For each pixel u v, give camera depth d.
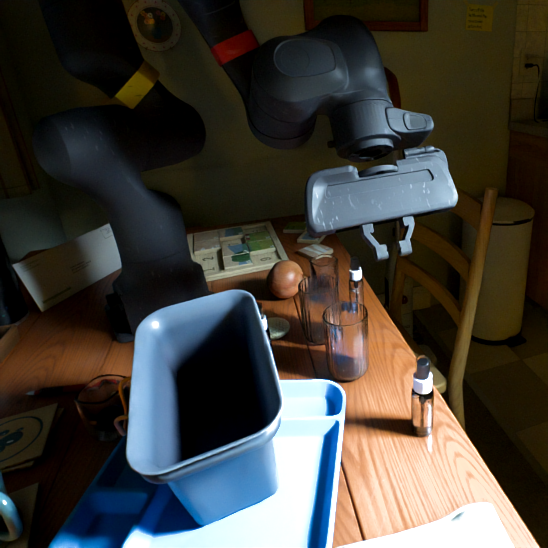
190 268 0.752
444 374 1.689
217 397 0.545
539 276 1.926
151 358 0.447
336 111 0.529
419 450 0.499
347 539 0.406
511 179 2.030
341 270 0.946
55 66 1.353
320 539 0.401
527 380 1.641
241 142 1.617
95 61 0.599
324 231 0.504
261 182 1.691
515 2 1.795
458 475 0.466
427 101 1.810
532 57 1.850
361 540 0.405
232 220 1.702
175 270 0.717
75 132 0.568
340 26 0.535
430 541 0.397
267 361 0.426
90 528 0.417
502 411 1.499
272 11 1.507
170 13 1.396
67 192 1.479
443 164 0.551
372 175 0.528
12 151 0.933
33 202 1.323
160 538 0.407
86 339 0.726
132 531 0.396
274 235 1.120
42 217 1.368
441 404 0.566
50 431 0.529
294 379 0.620
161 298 0.711
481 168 2.008
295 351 0.681
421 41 1.718
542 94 1.977
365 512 0.431
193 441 0.491
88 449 0.511
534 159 1.849
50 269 0.847
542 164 1.803
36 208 1.337
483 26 1.781
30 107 1.366
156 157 0.665
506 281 1.739
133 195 0.640
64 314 0.804
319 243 1.067
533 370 1.693
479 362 1.750
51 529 0.420
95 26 0.592
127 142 0.616
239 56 0.596
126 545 0.384
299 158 1.710
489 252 1.706
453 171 1.963
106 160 0.598
